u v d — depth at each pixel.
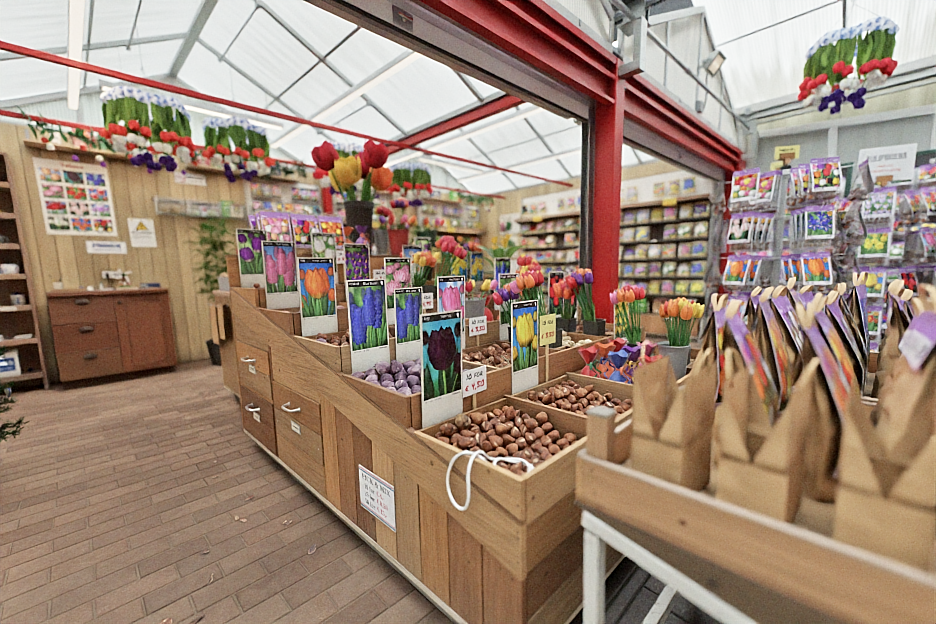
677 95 3.456
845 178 4.192
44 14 2.774
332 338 1.808
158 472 2.143
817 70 2.995
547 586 0.970
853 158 4.459
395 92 3.686
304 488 1.938
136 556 1.516
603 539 0.753
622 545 0.705
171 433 2.666
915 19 3.568
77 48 2.805
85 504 1.871
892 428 0.683
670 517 0.650
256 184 5.076
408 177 4.929
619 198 2.775
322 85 3.914
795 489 0.656
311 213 5.350
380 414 1.246
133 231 4.357
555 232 6.603
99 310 3.818
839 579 0.511
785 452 0.590
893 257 3.881
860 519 0.551
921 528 0.513
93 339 3.805
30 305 3.670
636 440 0.734
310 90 4.045
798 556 0.537
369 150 2.912
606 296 2.810
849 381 0.868
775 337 0.976
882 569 0.483
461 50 1.877
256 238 2.339
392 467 1.236
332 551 1.501
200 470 2.153
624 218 5.802
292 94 4.202
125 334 3.959
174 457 2.311
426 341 1.163
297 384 1.721
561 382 1.696
